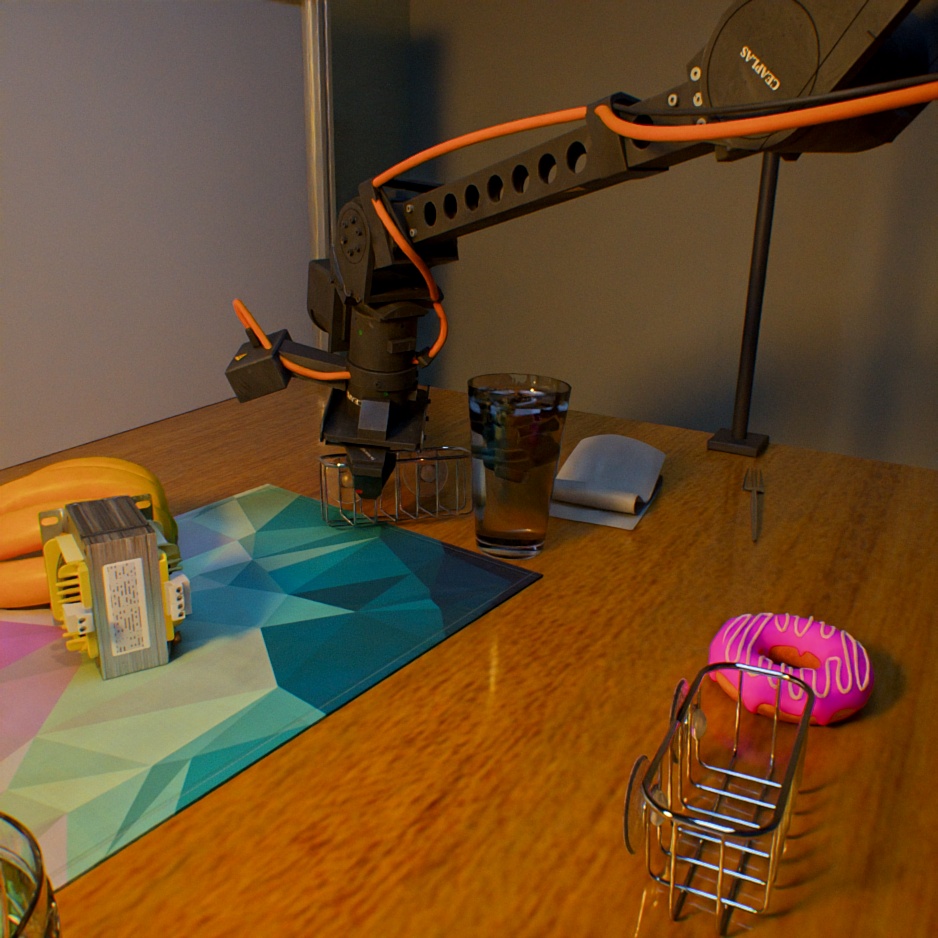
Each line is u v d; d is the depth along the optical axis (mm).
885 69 407
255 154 1241
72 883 447
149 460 1032
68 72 981
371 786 517
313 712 579
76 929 421
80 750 539
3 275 957
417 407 849
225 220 1214
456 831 484
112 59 1025
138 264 1104
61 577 591
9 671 618
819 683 566
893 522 895
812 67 390
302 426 1164
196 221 1171
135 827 480
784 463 1057
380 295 750
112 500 650
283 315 1346
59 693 594
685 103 479
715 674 607
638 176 541
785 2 395
